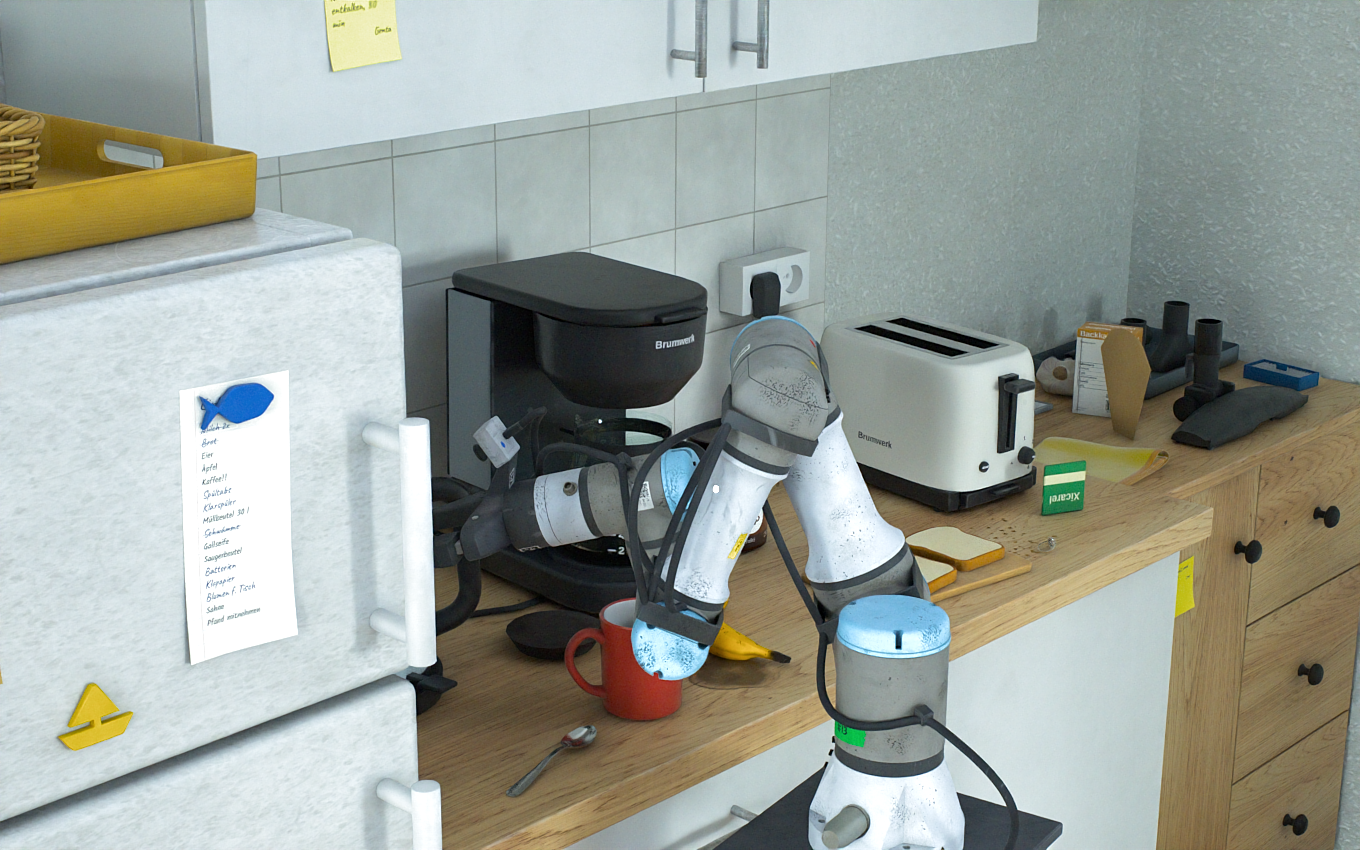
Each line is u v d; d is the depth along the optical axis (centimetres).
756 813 207.1
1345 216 321.3
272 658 153.0
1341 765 337.9
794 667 209.1
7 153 150.2
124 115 183.3
